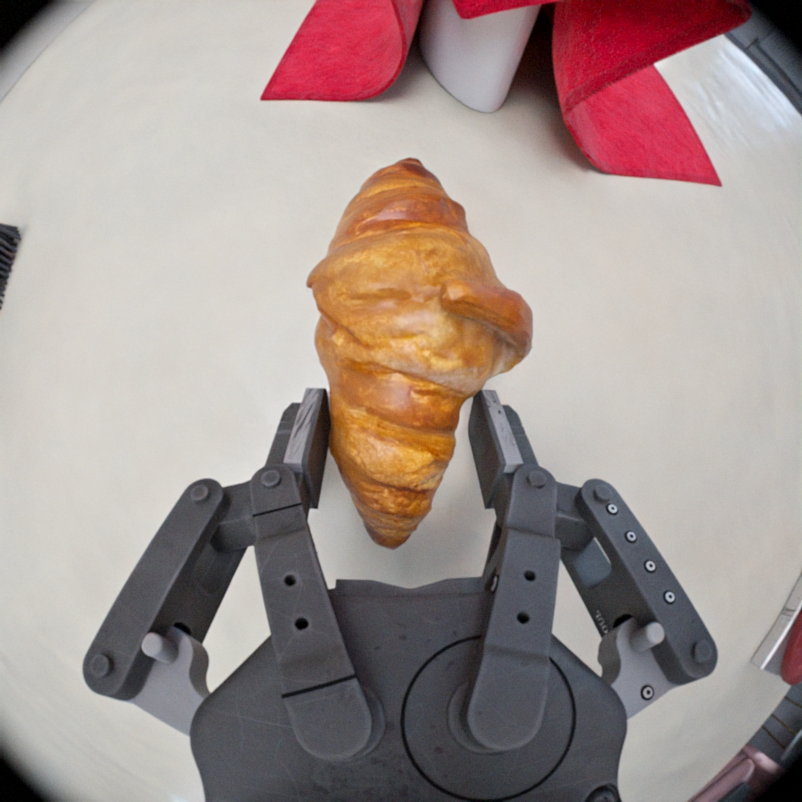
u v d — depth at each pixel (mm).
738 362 146
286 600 55
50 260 132
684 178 141
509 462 92
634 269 143
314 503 101
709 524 148
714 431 146
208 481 81
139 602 53
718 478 147
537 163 140
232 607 139
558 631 145
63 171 130
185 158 134
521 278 141
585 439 143
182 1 128
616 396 143
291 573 60
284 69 132
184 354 137
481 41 95
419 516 116
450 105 138
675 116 141
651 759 153
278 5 132
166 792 139
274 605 54
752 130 146
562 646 54
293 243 137
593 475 144
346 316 91
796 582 155
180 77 132
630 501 145
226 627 139
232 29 132
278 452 97
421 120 138
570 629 145
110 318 135
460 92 131
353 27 133
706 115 144
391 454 102
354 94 133
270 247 137
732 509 148
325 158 137
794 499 151
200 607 68
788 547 152
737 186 145
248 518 80
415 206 94
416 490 110
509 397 142
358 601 62
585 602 79
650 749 152
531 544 66
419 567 142
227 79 133
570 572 86
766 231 147
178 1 128
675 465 146
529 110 140
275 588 57
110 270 134
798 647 129
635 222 143
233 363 138
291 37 134
